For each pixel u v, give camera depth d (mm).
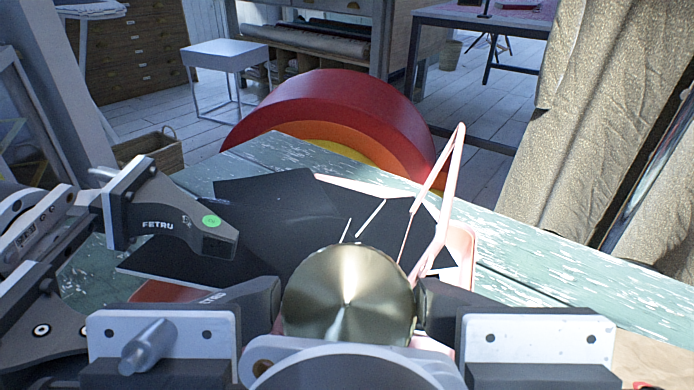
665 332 507
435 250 251
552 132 909
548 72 851
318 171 848
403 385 70
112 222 209
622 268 607
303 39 2813
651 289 571
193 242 221
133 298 444
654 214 915
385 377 71
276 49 3017
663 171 838
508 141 2636
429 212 346
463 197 2031
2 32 1520
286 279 349
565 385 98
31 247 172
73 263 592
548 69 848
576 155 948
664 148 609
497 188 2115
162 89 3391
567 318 105
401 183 812
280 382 73
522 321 104
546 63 845
